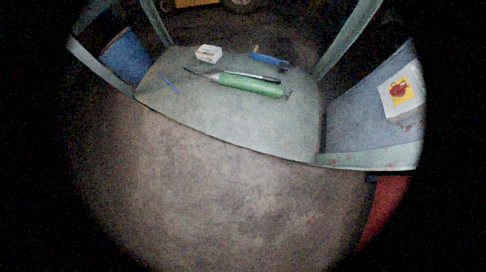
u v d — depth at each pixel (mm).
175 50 562
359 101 305
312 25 1270
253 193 450
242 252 273
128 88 396
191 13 1398
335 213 331
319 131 577
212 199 432
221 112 395
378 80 197
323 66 405
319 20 1498
